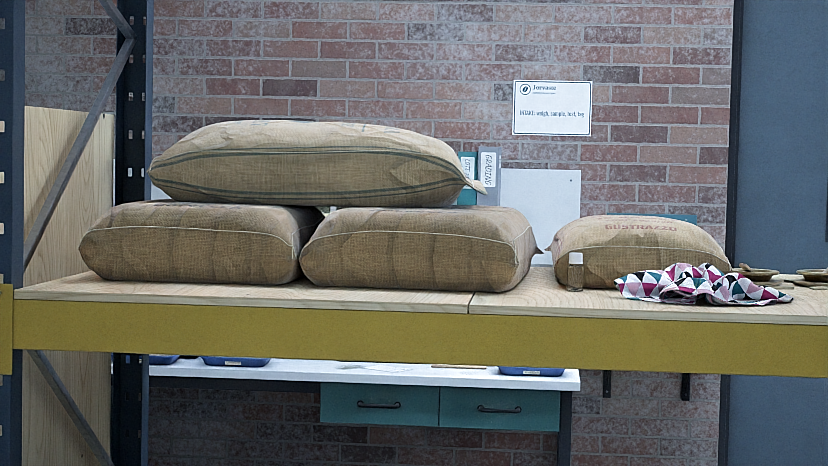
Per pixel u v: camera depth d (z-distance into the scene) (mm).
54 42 5649
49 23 5647
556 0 5471
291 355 2784
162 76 5619
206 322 2795
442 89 5526
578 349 2735
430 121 5537
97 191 3615
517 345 2745
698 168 5458
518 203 5520
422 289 3030
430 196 3219
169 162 3217
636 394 5523
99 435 3688
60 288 2873
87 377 3577
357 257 3014
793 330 2698
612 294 3017
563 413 4973
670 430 5519
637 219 3210
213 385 5080
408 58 5532
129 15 3788
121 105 3782
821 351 2696
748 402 5686
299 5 5557
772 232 5643
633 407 5527
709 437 5507
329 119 5571
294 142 3216
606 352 2731
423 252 2998
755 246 5652
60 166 3334
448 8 5508
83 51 5641
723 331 2709
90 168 3554
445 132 5534
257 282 3040
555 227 5512
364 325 2768
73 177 3428
